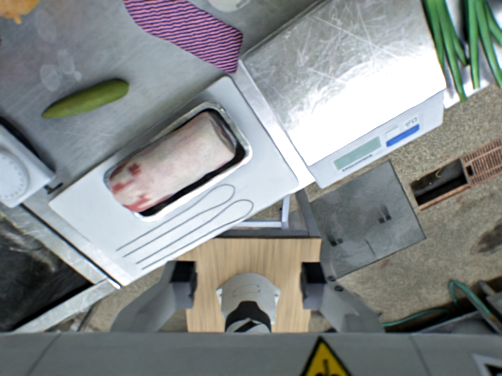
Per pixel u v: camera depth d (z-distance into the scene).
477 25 0.436
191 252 0.769
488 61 0.458
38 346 0.094
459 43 0.453
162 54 0.466
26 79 0.482
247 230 0.785
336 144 0.428
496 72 0.463
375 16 0.352
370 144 0.461
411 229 1.619
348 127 0.417
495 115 1.324
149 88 0.490
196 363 0.089
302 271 0.143
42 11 0.438
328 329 2.011
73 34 0.452
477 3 0.422
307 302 0.137
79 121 0.515
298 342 0.096
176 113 0.490
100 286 0.703
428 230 1.622
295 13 0.441
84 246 0.646
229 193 0.563
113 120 0.515
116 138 0.530
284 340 0.097
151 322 0.113
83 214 0.583
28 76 0.480
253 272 0.803
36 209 0.600
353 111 0.406
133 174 0.443
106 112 0.508
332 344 0.096
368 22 0.355
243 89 0.492
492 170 1.466
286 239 0.752
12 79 0.482
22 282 0.898
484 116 1.326
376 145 0.468
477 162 1.433
